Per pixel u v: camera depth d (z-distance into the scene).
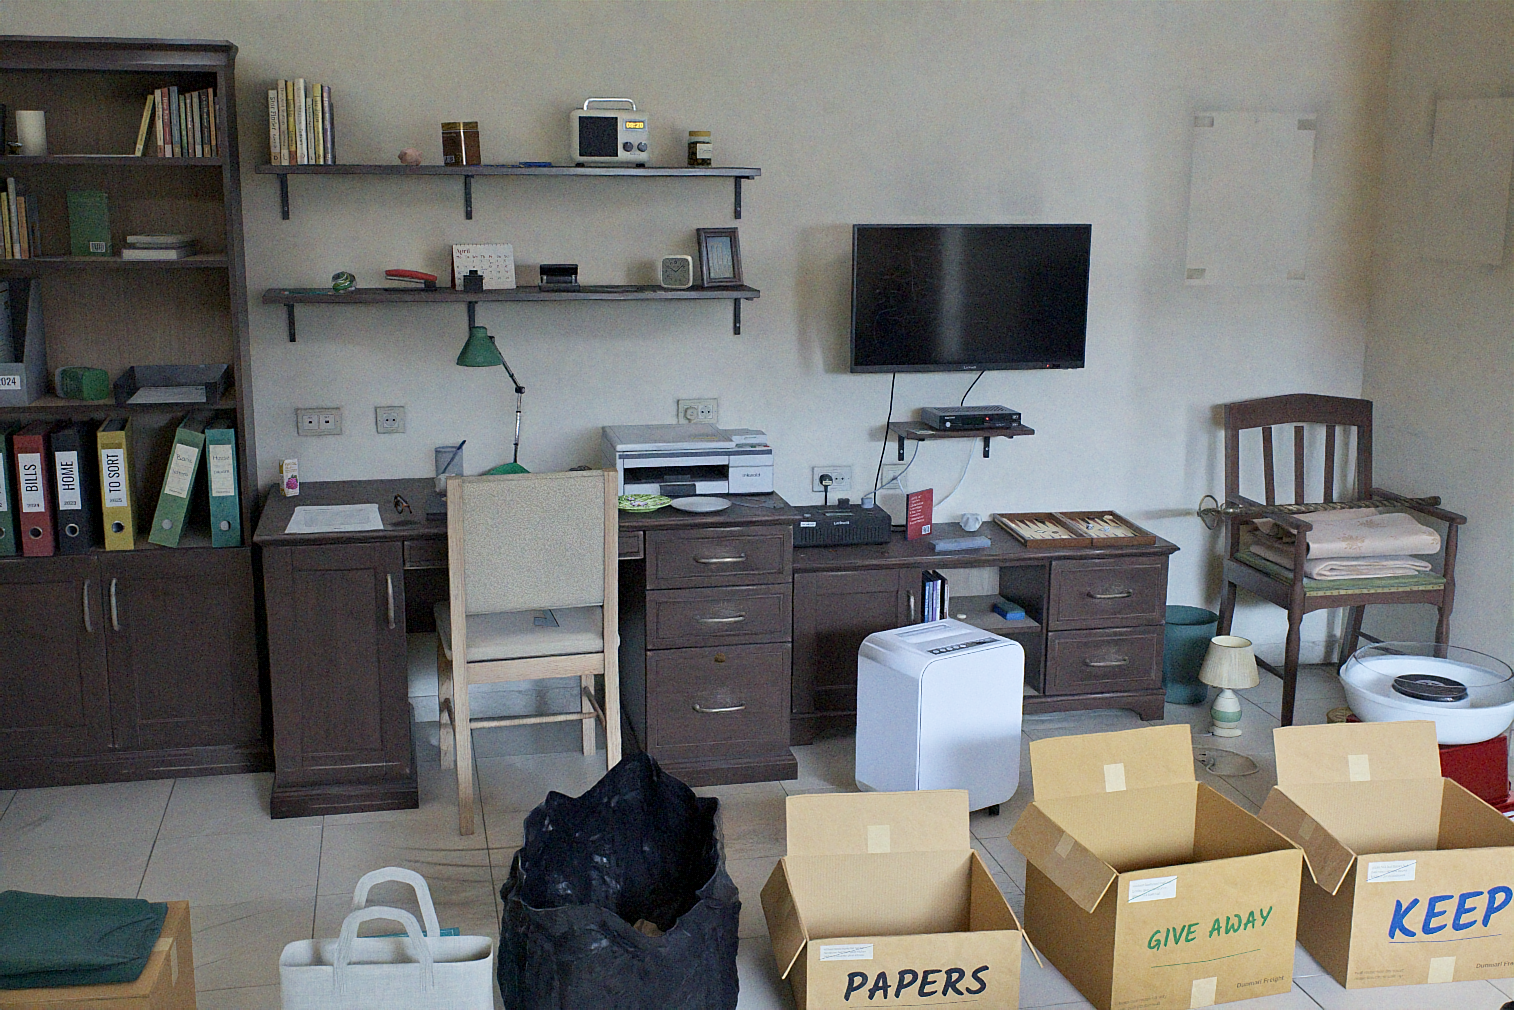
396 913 2.729
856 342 4.757
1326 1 5.081
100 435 4.269
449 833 4.132
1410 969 3.411
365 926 3.638
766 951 3.541
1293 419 5.174
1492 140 4.705
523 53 4.594
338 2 4.461
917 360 4.809
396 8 4.496
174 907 3.130
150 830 4.134
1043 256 4.827
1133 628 4.921
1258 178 5.155
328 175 4.549
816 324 4.943
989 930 3.423
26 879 3.855
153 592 4.358
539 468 4.851
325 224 4.575
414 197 4.611
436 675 4.915
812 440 5.017
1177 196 5.109
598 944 3.018
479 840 4.092
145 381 4.520
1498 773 4.194
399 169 4.371
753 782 4.477
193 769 4.477
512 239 4.694
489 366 4.756
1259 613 5.484
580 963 3.010
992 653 4.134
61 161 4.113
